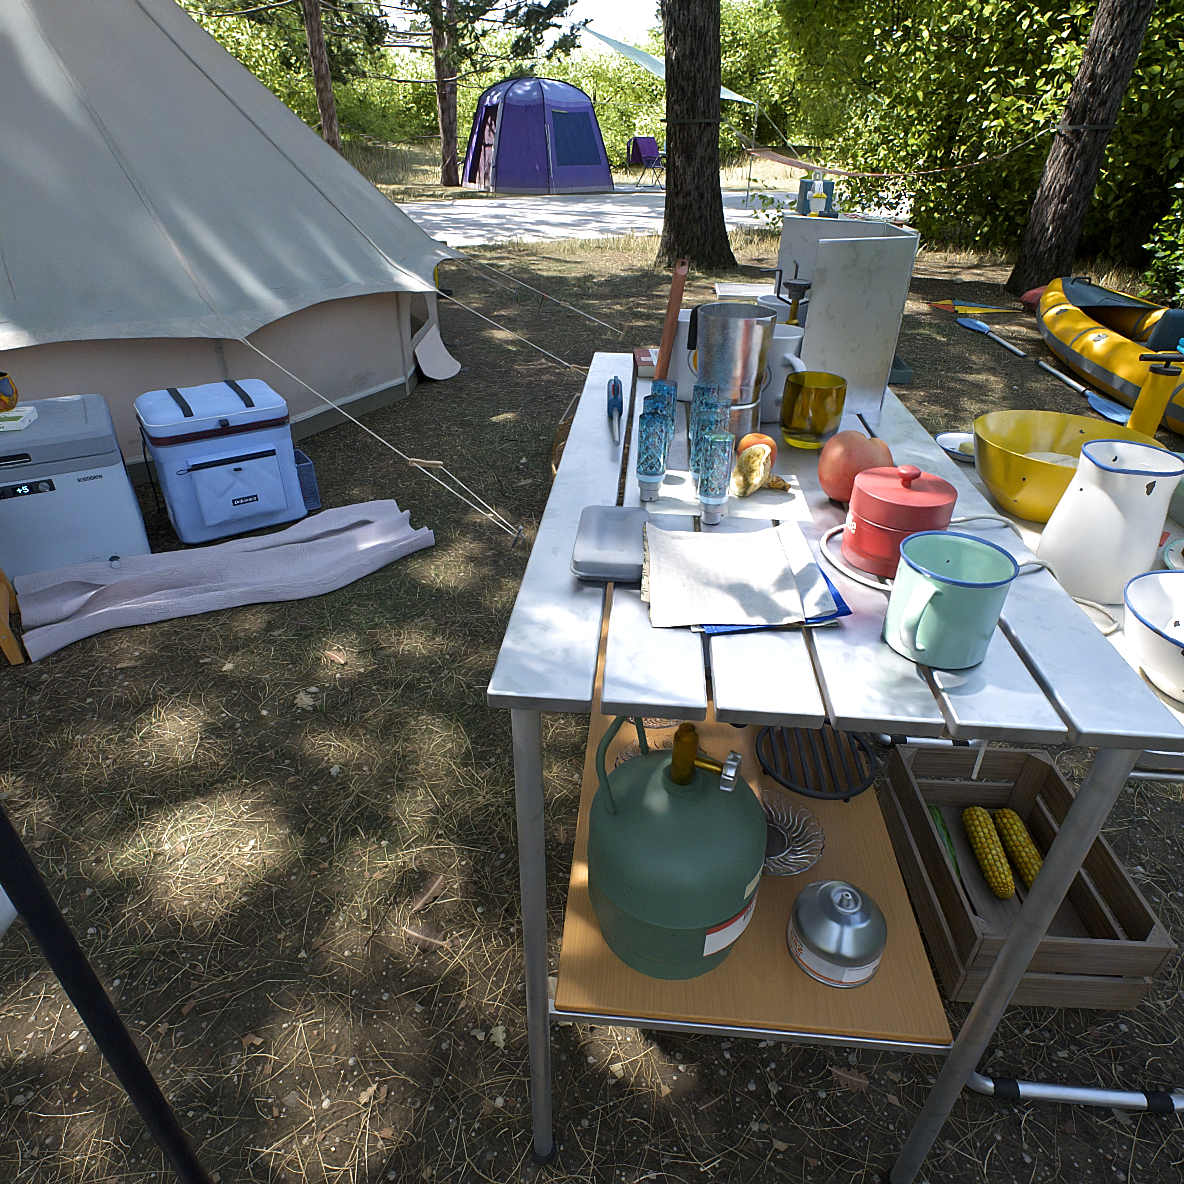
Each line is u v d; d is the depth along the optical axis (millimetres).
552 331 4956
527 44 14138
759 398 969
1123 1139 1006
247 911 1273
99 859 1349
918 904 1283
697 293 6207
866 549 704
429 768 1565
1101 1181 965
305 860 1364
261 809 1464
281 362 2991
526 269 7111
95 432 2015
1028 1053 1099
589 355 4444
